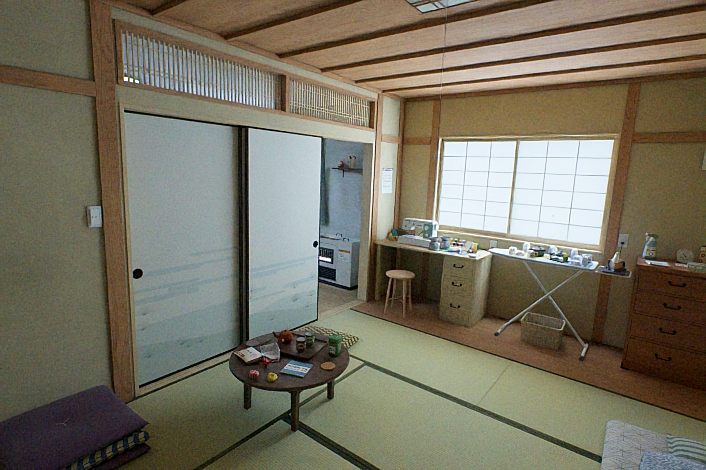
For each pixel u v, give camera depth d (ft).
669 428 7.904
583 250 11.874
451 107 14.047
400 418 7.863
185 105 8.245
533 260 11.252
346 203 17.515
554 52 8.839
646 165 10.780
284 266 11.244
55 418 6.361
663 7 6.350
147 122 7.937
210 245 9.466
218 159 9.336
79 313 7.166
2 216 6.133
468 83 11.837
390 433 7.399
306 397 8.449
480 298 13.148
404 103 15.105
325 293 15.580
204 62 8.643
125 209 7.553
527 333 11.688
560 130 11.986
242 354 7.779
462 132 13.892
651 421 8.111
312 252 12.126
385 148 14.526
